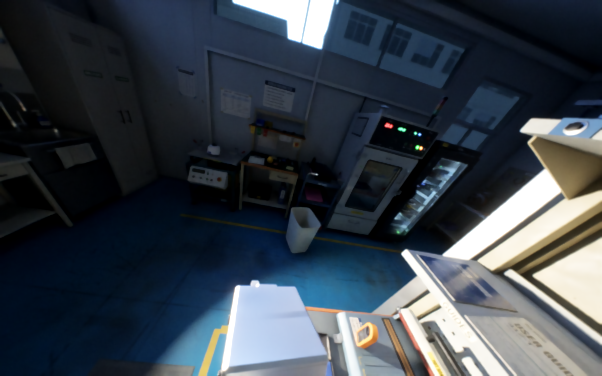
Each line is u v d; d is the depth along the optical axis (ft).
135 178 6.931
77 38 4.210
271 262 5.567
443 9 5.104
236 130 7.409
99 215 5.517
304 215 6.592
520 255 1.247
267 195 7.736
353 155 6.165
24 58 4.050
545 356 0.810
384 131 5.105
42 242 4.288
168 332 3.388
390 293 5.595
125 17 5.320
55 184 4.349
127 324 3.332
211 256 5.215
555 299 1.166
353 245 7.417
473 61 5.959
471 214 9.240
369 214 7.077
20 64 4.121
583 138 0.639
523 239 1.229
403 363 1.621
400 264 7.032
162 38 5.631
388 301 2.438
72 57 4.197
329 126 7.303
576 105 6.346
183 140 7.666
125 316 3.433
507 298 1.138
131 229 5.354
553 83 6.302
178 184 8.355
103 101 5.146
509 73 6.147
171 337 3.332
